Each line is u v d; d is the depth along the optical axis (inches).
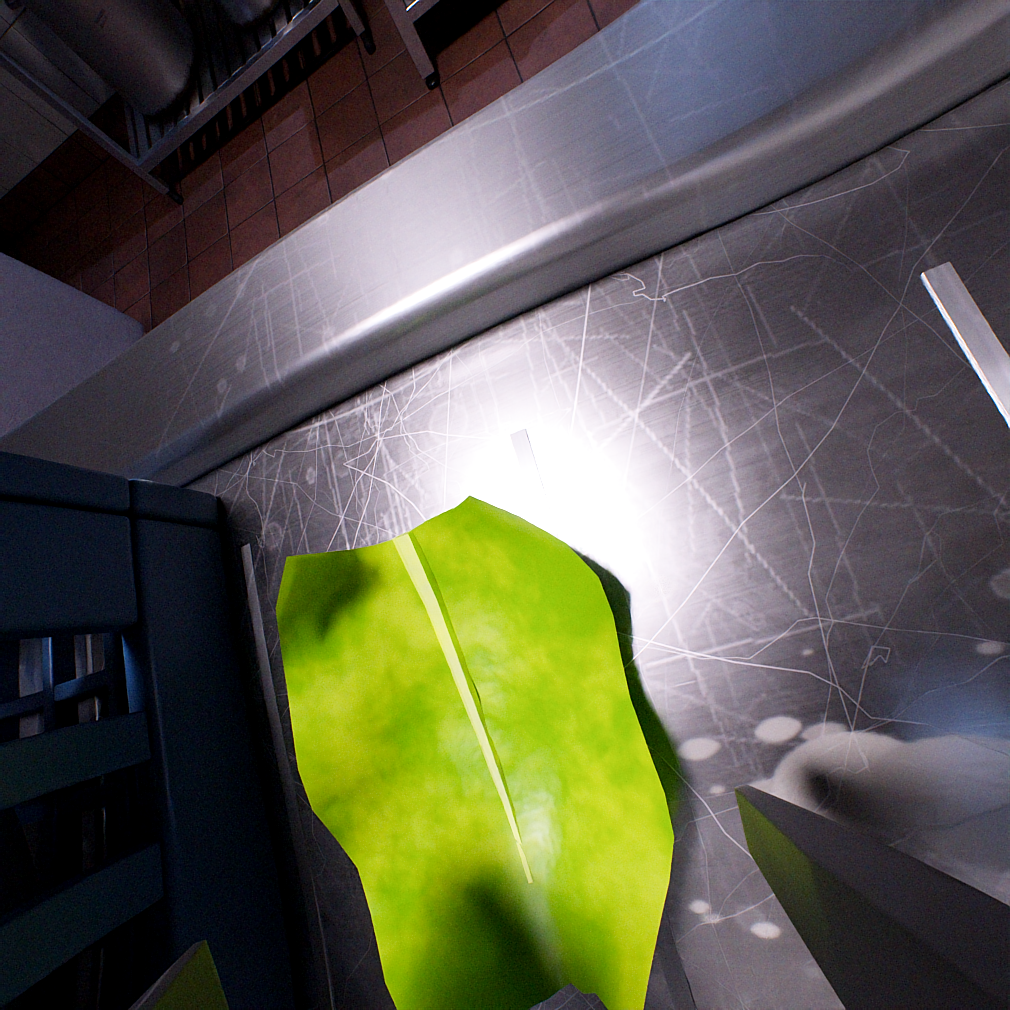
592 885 3.51
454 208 4.45
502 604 4.33
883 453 3.53
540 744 4.15
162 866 4.15
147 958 4.07
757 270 4.04
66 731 3.83
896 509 3.46
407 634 4.41
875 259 3.71
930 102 3.57
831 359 3.75
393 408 5.25
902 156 3.74
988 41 3.31
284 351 5.01
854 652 3.44
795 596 3.64
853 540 3.54
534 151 4.21
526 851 3.89
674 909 3.65
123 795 5.47
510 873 3.87
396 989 3.20
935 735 3.20
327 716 4.04
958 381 3.41
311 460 5.58
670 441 4.15
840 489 3.62
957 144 3.63
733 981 3.45
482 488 4.74
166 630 4.84
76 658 6.91
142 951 5.18
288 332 5.03
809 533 3.66
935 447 3.41
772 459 3.83
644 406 4.27
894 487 3.48
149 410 5.81
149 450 5.72
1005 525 3.21
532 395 4.68
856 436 3.62
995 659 3.15
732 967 3.46
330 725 4.01
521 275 4.32
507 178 4.28
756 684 3.66
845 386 3.69
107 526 4.63
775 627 3.67
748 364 3.98
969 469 3.32
